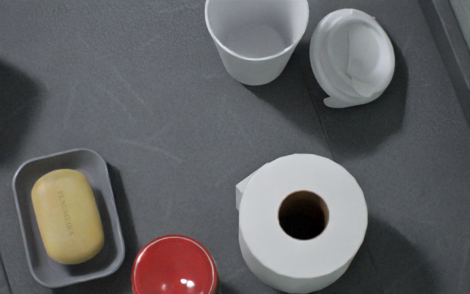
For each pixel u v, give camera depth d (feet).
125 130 3.783
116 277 3.670
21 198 3.669
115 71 3.831
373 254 3.693
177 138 3.778
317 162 3.431
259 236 3.378
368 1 3.895
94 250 3.581
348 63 3.723
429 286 3.670
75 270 3.653
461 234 3.710
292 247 3.371
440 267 3.685
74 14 3.877
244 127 3.789
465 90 3.692
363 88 3.660
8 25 3.867
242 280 3.671
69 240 3.565
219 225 3.712
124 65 3.836
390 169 3.759
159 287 3.219
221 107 3.804
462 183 3.750
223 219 3.717
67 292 3.657
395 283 3.672
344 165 3.761
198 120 3.793
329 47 3.649
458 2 3.648
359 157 3.768
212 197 3.733
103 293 3.658
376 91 3.694
